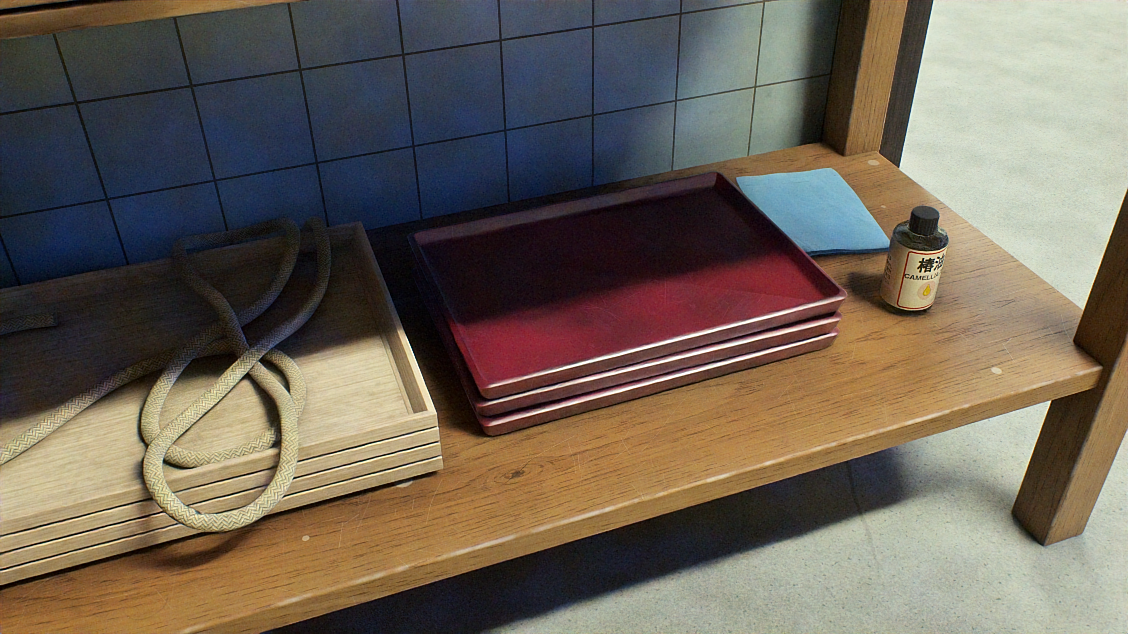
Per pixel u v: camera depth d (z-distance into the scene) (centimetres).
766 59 115.8
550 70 107.1
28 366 81.8
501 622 94.6
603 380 82.4
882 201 111.2
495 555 74.1
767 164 118.1
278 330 81.8
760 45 114.5
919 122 176.3
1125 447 112.2
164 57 92.7
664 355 86.1
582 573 99.1
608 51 108.2
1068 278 138.3
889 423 82.9
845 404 84.8
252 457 71.2
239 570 71.5
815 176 114.5
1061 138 171.1
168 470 72.3
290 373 79.0
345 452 73.7
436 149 107.6
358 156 104.9
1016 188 157.9
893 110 126.7
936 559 100.0
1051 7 219.9
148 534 71.6
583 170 115.5
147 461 69.2
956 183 159.3
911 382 87.0
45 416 77.0
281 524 74.8
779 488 107.8
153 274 91.0
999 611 95.1
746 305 88.3
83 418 76.8
